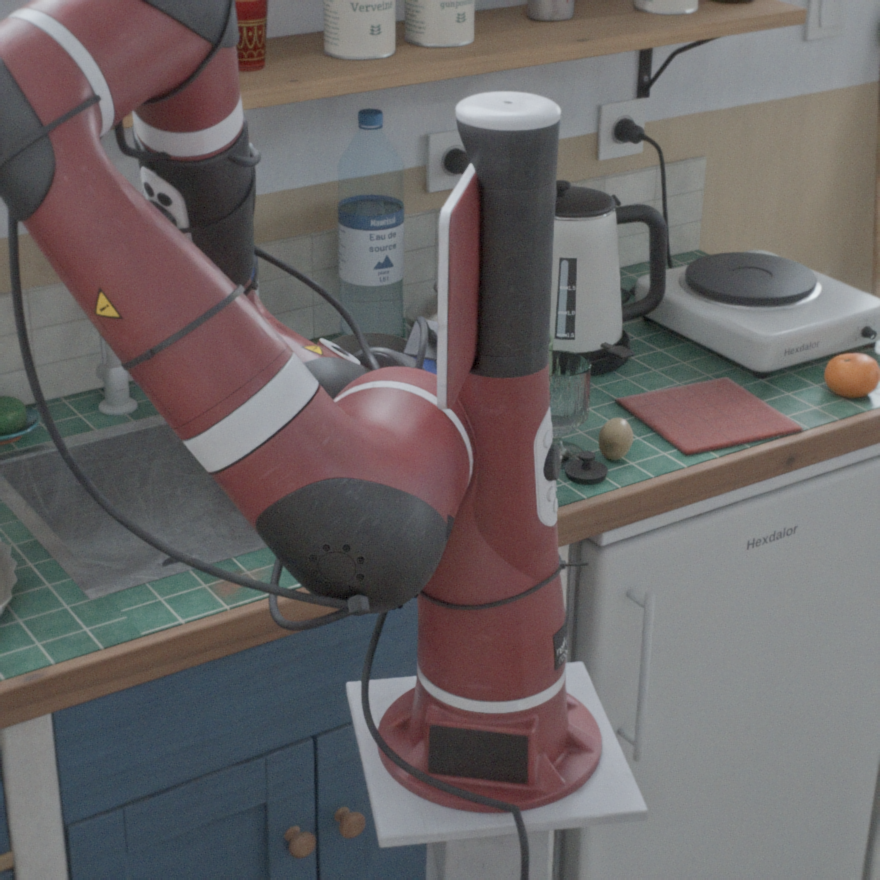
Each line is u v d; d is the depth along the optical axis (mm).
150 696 1755
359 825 1947
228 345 1232
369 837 2017
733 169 2729
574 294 2251
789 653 2298
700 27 2289
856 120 2841
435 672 1531
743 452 2094
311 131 2277
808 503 2200
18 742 1685
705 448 2089
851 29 2755
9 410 2085
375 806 1530
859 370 2215
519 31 2237
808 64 2732
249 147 1438
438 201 2435
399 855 2058
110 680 1687
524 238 1359
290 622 1358
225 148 1393
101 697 1721
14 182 1205
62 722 1706
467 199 1310
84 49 1207
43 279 2146
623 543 2046
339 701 1902
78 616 1741
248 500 1269
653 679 2162
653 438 2125
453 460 1378
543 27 2260
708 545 2123
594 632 2079
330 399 1290
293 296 2348
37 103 1188
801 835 2478
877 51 2807
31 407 2182
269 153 2255
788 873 2497
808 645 2315
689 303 2362
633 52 2528
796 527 2204
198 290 1226
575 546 2084
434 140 2380
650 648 2068
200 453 1265
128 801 1791
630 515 2010
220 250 1476
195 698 1788
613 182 2588
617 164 2592
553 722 1555
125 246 1205
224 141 1387
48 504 2097
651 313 2426
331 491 1260
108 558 2143
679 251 2718
